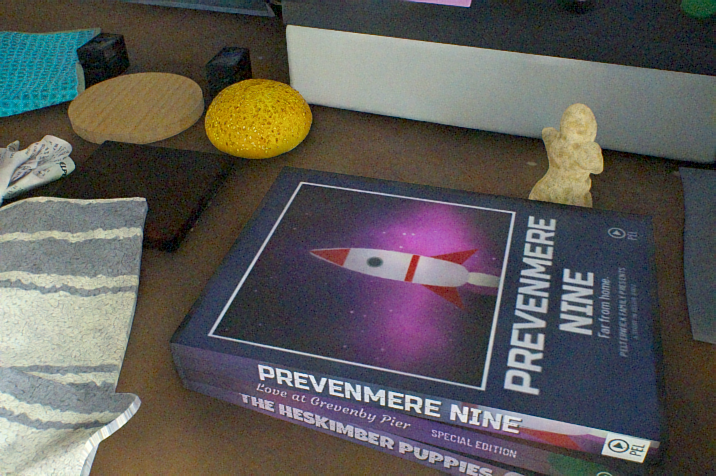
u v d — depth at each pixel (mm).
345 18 464
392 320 292
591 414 254
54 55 599
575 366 271
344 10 461
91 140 489
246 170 461
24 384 309
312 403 287
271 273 317
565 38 424
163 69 584
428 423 271
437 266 319
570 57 430
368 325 290
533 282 309
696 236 397
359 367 273
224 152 480
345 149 480
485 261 321
